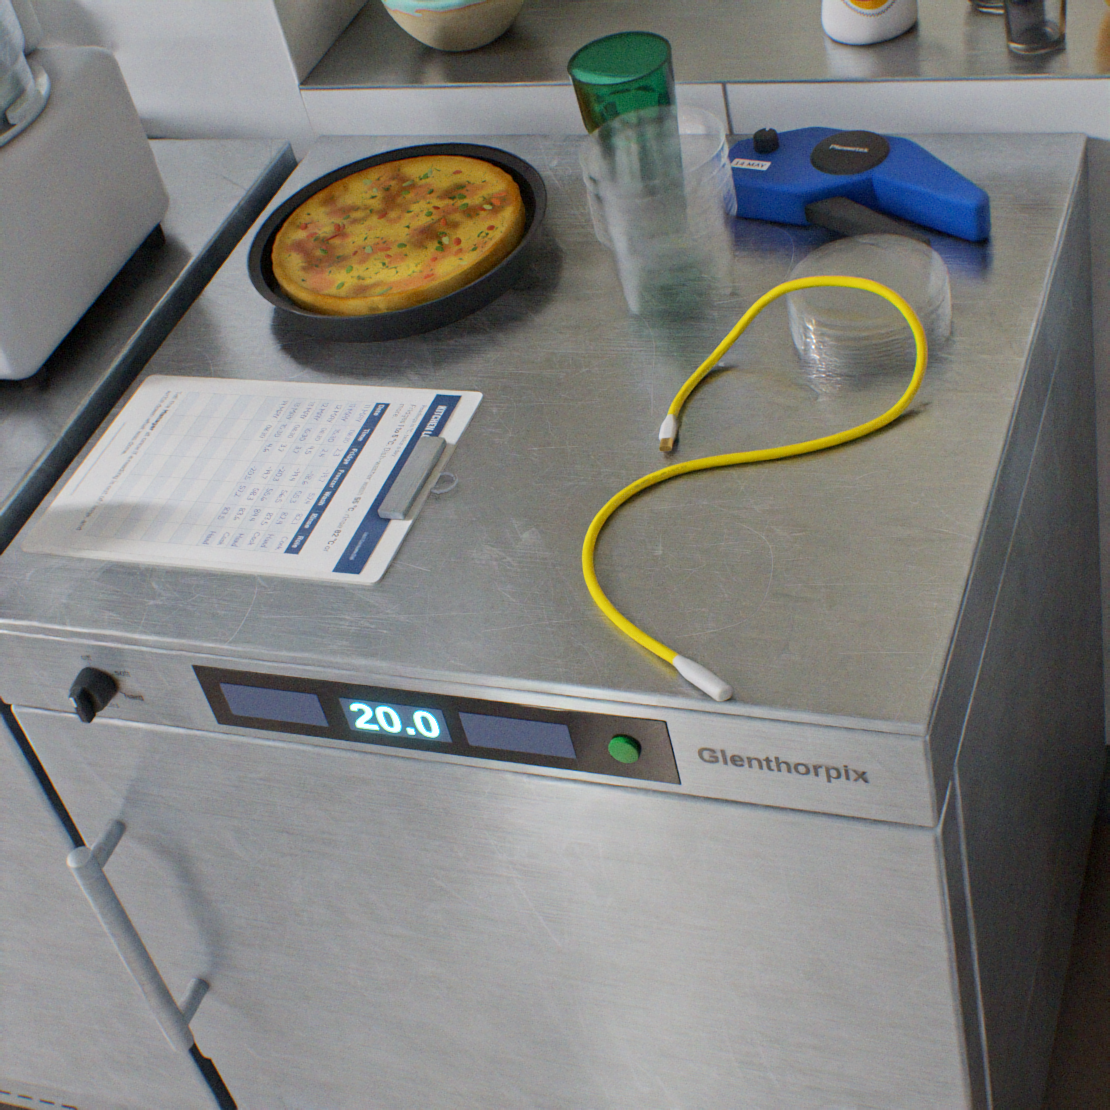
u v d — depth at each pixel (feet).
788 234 5.397
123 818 5.309
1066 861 6.267
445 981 5.316
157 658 4.725
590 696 4.262
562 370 5.140
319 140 6.379
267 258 5.758
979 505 4.416
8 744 5.290
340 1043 5.768
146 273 5.903
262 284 5.582
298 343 5.501
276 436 5.165
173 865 5.390
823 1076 4.996
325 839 5.034
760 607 4.317
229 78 6.399
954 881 4.392
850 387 4.833
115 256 5.776
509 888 4.898
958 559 4.300
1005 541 4.693
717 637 4.275
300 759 4.823
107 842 5.275
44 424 5.402
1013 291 4.988
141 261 5.964
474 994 5.311
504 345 5.281
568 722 4.344
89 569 4.924
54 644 4.835
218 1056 6.102
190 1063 6.257
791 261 5.296
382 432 5.080
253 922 5.454
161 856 5.379
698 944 4.782
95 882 5.219
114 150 5.732
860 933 4.526
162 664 4.735
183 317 5.733
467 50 6.253
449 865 4.920
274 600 4.682
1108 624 6.717
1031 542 5.077
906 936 4.474
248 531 4.885
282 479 5.018
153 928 5.677
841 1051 4.889
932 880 4.303
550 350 5.219
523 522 4.706
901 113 5.647
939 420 4.667
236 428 5.231
